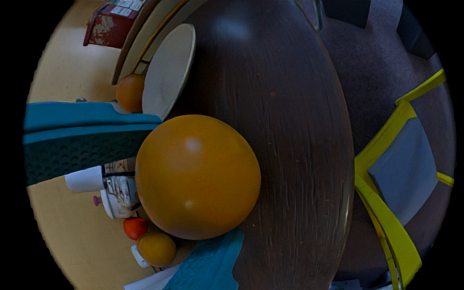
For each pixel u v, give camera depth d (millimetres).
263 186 66
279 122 61
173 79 106
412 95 197
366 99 511
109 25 92
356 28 432
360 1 196
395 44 255
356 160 478
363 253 447
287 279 56
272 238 63
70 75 115
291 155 58
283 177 60
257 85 66
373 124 498
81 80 160
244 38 68
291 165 58
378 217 127
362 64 485
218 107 81
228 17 75
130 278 177
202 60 89
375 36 355
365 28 384
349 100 576
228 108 76
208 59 85
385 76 398
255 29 64
